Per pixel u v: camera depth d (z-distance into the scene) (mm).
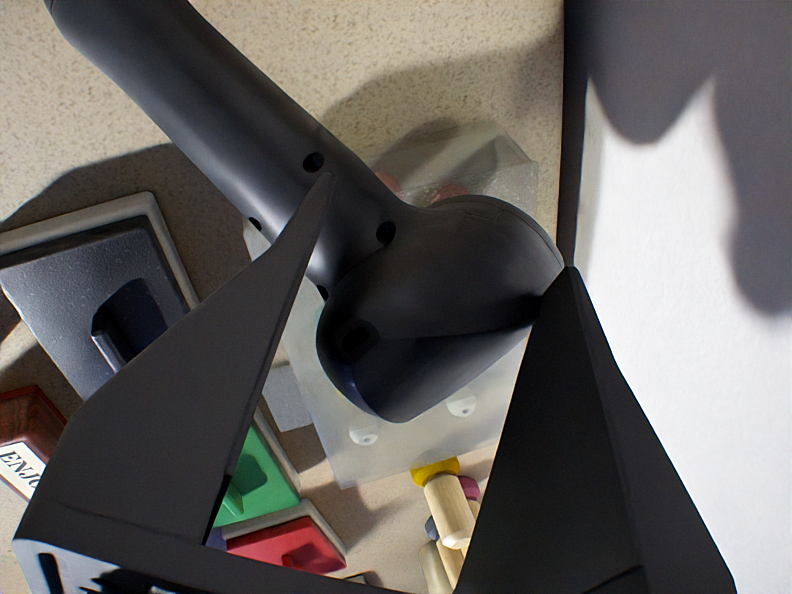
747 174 149
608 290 261
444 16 178
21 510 294
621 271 243
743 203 155
